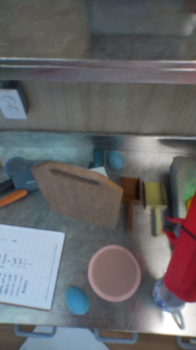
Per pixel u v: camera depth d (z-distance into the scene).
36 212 0.807
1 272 0.714
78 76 0.341
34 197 0.834
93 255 0.697
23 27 0.355
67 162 0.901
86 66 0.326
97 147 0.908
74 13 0.371
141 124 0.808
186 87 0.664
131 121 0.798
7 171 0.833
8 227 0.780
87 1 0.387
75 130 0.855
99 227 0.779
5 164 0.848
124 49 0.326
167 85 0.662
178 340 0.896
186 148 0.882
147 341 1.370
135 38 0.337
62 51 0.326
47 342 1.366
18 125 0.848
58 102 0.741
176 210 0.740
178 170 0.754
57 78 0.346
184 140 0.842
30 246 0.749
